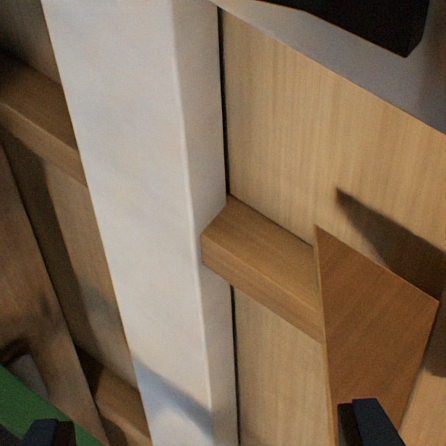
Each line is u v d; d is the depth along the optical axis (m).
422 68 0.126
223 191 0.727
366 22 0.119
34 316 1.046
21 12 0.754
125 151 0.694
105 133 0.694
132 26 0.569
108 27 0.587
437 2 0.117
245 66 0.616
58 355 1.143
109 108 0.662
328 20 0.123
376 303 0.579
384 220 0.642
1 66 0.811
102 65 0.626
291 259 0.722
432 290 0.667
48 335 1.096
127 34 0.579
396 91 0.133
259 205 0.734
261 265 0.720
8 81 0.803
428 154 0.564
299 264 0.719
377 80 0.134
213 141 0.667
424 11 0.116
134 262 0.840
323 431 0.989
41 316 1.059
